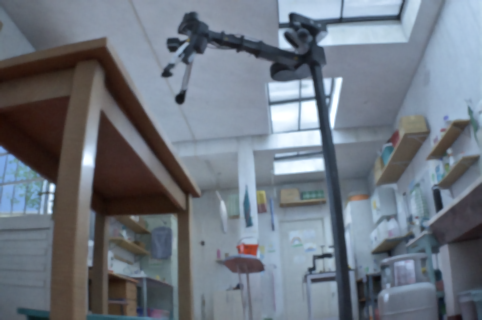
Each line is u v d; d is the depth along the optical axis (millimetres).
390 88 4589
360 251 5960
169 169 1362
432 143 3976
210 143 5627
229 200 6624
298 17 1623
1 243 2479
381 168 5206
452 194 3504
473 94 2911
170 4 3250
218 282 6904
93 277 1482
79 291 622
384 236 5236
